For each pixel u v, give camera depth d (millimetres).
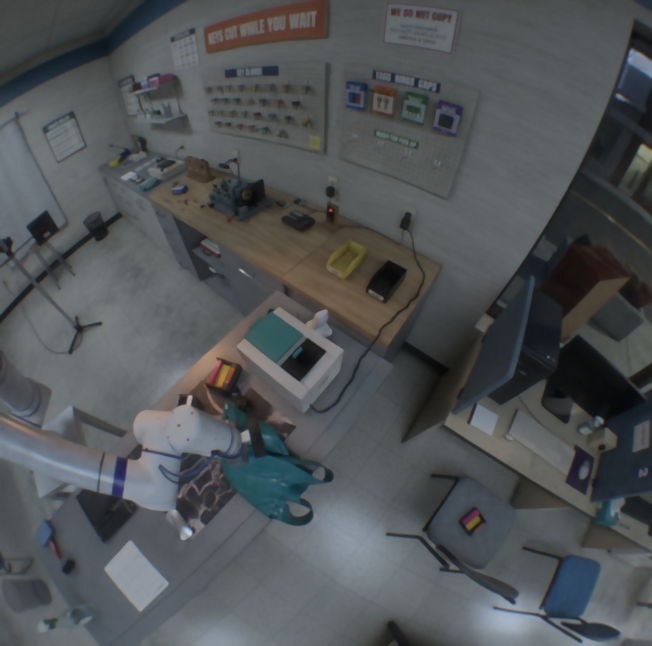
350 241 1297
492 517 973
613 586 625
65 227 2494
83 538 518
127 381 1806
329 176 1387
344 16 655
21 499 1016
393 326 1099
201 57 1153
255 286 1530
